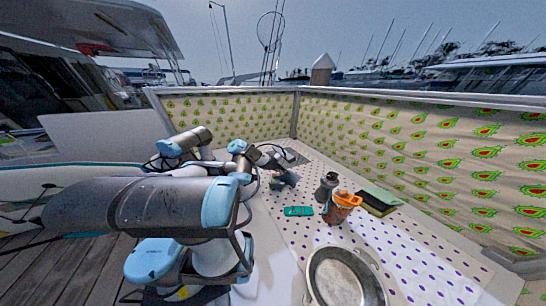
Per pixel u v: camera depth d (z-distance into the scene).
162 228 0.127
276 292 0.345
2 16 1.655
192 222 0.126
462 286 0.356
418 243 0.450
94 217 0.124
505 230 0.394
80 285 0.800
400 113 0.531
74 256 0.931
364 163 0.728
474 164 0.410
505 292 0.346
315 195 0.594
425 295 0.340
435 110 0.448
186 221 0.125
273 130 1.178
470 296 0.339
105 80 3.783
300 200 0.611
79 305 0.728
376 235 0.473
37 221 0.935
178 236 0.138
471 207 0.439
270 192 0.654
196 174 0.297
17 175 0.791
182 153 0.457
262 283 0.360
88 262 0.901
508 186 0.370
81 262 0.907
